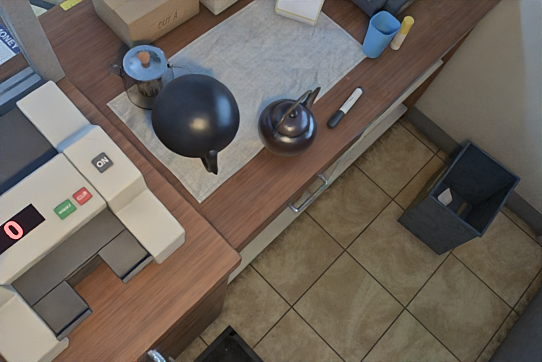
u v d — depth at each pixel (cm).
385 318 172.6
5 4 67.3
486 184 178.5
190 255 78.0
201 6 116.4
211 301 104.2
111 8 100.9
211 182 99.2
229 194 98.7
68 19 110.5
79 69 105.8
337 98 110.8
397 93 113.3
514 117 163.8
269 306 169.5
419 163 198.6
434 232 174.2
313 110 108.8
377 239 183.7
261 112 99.9
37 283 66.1
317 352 165.4
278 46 114.3
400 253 182.6
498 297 180.5
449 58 164.7
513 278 184.1
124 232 70.7
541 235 187.9
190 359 159.9
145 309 74.0
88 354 70.7
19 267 60.5
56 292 66.6
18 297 64.2
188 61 109.8
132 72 93.8
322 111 108.9
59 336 63.8
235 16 116.3
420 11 124.0
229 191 99.0
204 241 79.1
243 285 171.2
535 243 190.8
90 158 65.7
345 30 118.7
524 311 178.6
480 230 158.7
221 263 78.1
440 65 168.2
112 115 102.5
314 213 184.8
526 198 185.0
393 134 202.5
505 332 175.7
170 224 71.7
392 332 171.0
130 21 100.2
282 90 109.7
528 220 191.6
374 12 118.2
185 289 75.9
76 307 66.9
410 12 123.5
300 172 102.5
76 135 69.7
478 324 175.7
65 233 63.0
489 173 173.1
